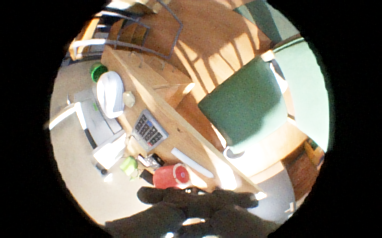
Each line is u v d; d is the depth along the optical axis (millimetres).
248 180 218
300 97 107
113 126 251
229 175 218
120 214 157
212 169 225
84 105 164
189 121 1041
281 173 596
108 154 229
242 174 218
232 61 615
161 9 405
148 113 197
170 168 217
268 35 278
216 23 448
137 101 203
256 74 262
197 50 665
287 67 108
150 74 289
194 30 555
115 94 173
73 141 173
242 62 584
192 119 1017
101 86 169
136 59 300
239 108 363
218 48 597
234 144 451
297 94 120
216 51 618
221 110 395
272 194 466
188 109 978
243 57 556
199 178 271
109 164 283
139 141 250
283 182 442
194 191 291
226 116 397
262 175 932
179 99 785
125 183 377
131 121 251
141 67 270
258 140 385
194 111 965
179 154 214
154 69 354
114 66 179
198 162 227
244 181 215
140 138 242
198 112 955
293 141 596
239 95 337
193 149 209
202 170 217
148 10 351
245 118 372
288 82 146
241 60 578
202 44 620
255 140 390
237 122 393
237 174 206
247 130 387
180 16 472
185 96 922
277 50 104
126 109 236
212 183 266
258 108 329
